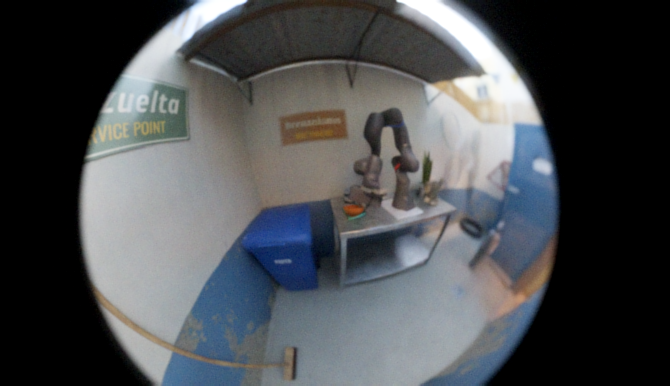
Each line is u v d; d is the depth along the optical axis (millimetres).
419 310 570
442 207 642
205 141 385
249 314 537
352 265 1107
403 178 634
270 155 917
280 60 378
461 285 490
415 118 694
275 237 625
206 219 437
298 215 812
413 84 481
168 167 190
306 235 632
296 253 707
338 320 741
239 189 767
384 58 308
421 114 654
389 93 607
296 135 845
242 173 806
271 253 693
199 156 366
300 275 864
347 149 910
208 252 411
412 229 1261
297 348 508
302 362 387
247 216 853
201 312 219
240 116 663
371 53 292
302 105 718
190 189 333
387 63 364
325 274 1258
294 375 260
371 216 719
